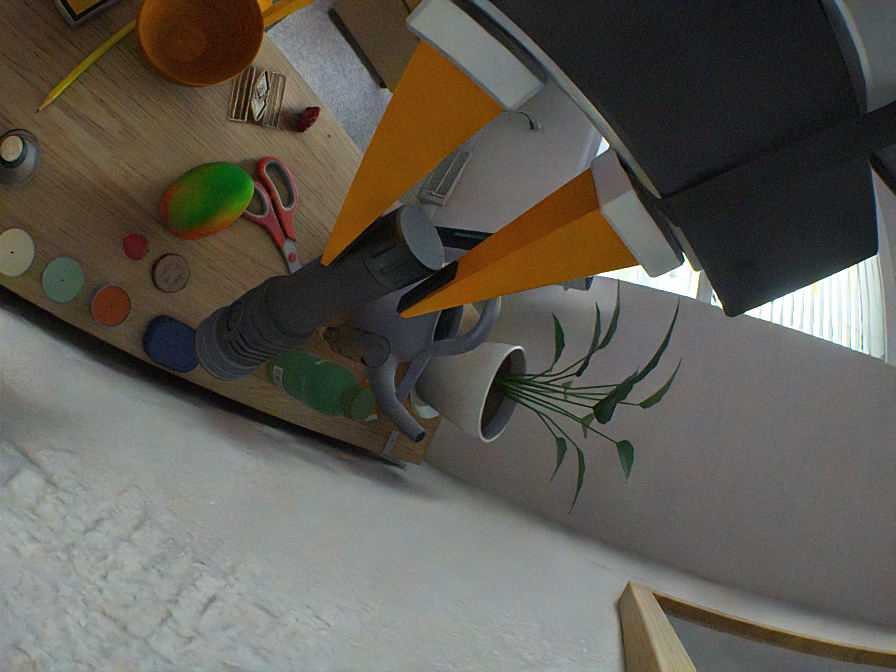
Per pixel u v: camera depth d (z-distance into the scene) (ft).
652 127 0.169
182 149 0.957
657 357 1.655
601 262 0.333
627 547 3.001
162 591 0.277
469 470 4.034
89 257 0.828
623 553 2.551
